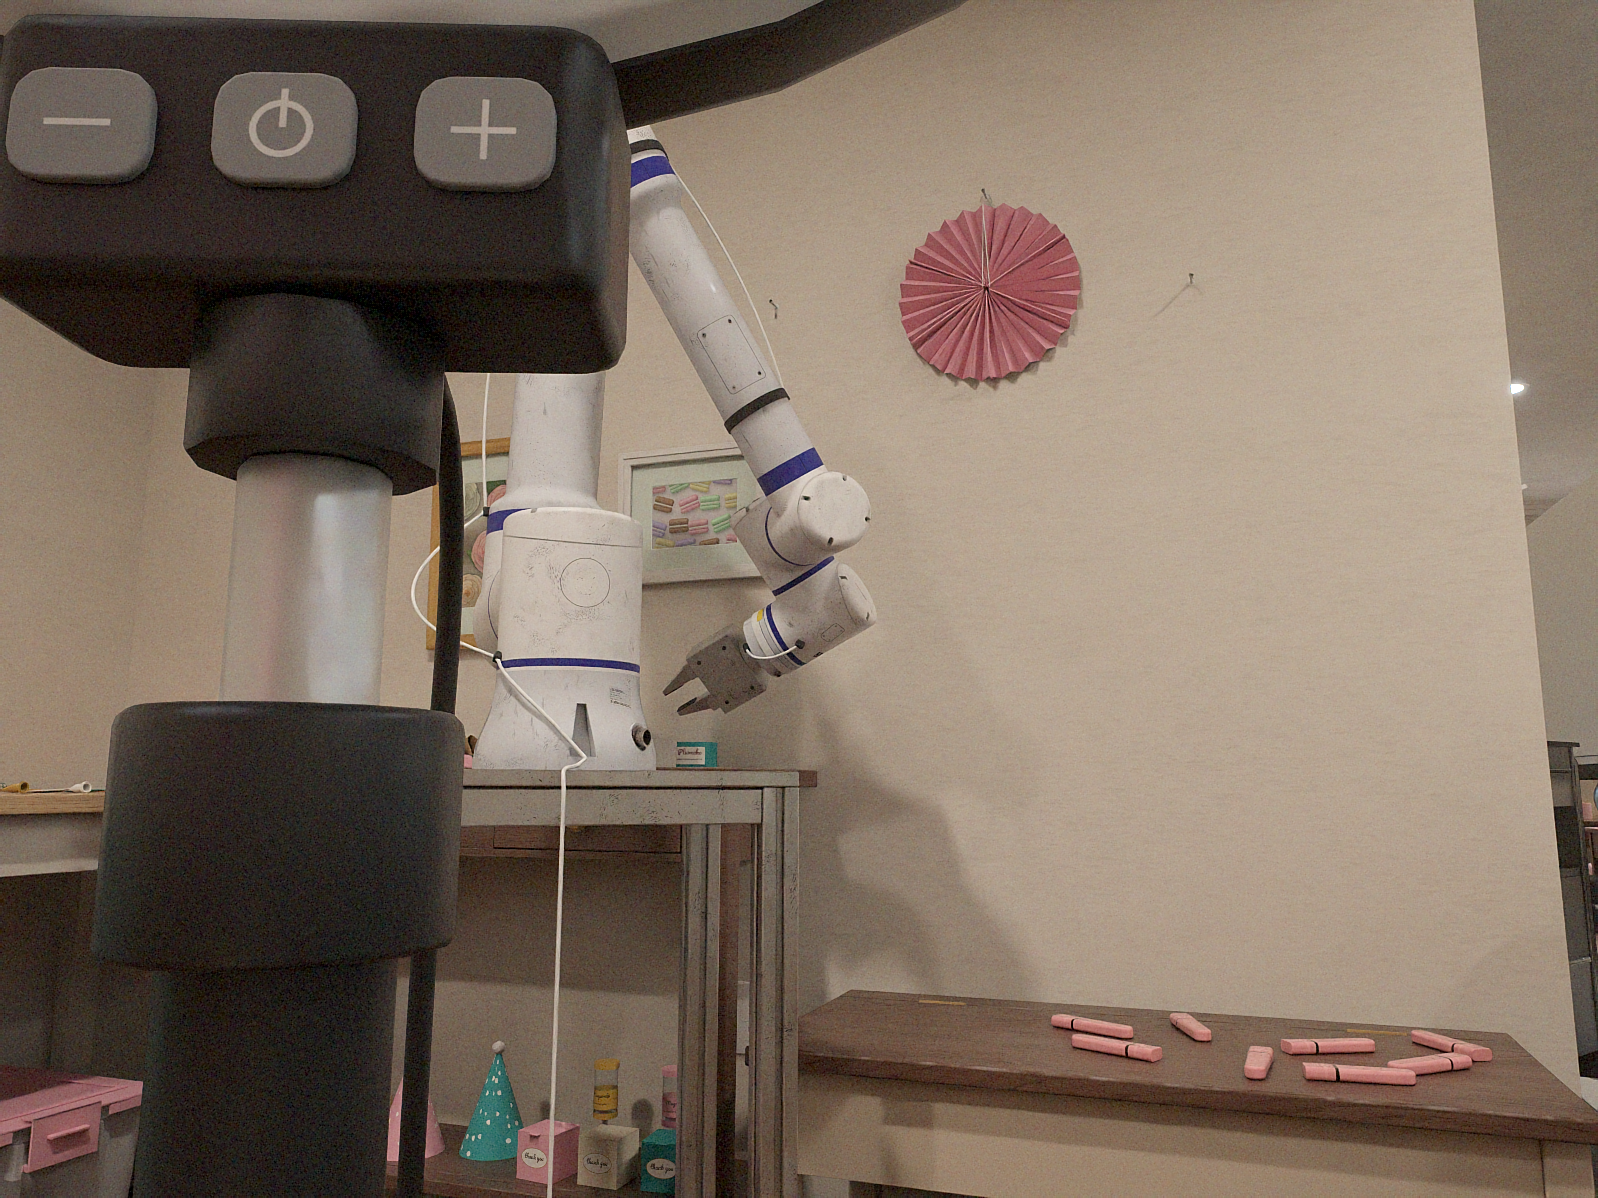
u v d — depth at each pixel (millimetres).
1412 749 1617
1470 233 1692
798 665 1633
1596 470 6747
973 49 2012
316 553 117
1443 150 1722
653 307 2158
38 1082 1839
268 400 113
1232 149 1830
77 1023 2236
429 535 2256
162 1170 105
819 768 1911
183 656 2428
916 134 2025
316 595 117
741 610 2003
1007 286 1903
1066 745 1780
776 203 2101
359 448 117
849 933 1852
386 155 117
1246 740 1693
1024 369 1893
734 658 1648
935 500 1912
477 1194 1675
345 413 115
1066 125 1932
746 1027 1881
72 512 2372
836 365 2011
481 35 119
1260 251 1792
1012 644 1832
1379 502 1680
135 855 105
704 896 1445
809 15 132
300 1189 106
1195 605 1746
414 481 130
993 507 1876
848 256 2035
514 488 1474
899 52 2061
